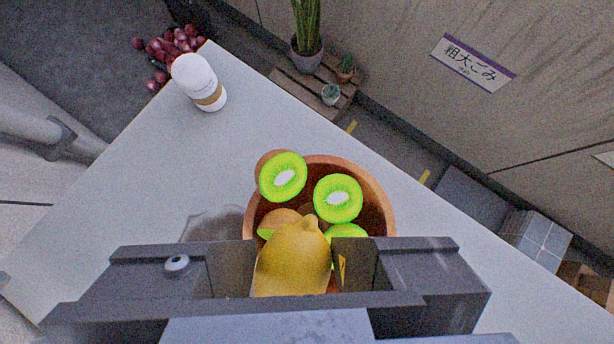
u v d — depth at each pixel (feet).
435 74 3.090
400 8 2.649
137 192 1.088
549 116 2.631
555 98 2.439
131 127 1.144
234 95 1.184
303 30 3.030
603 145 2.535
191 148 1.131
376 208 0.922
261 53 4.949
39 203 1.749
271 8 3.999
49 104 4.305
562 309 1.033
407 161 4.589
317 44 3.465
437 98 3.407
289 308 0.166
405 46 3.016
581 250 4.303
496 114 3.027
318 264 0.451
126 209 1.073
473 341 0.167
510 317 1.023
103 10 5.062
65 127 2.453
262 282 0.457
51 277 1.015
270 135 1.150
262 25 4.579
